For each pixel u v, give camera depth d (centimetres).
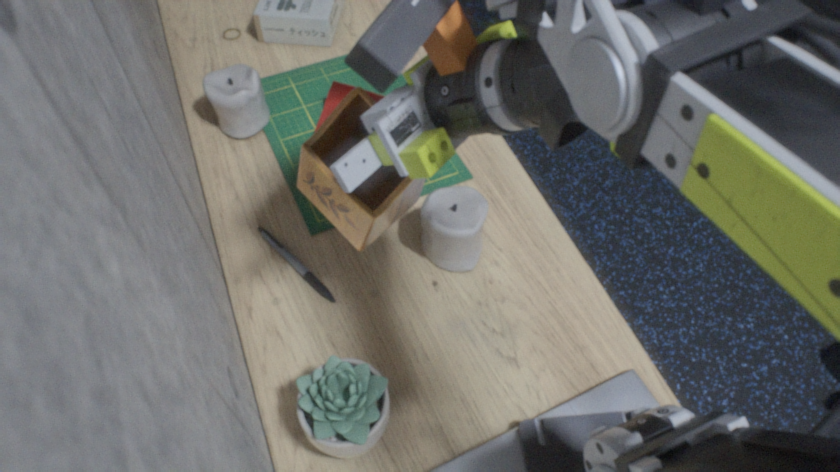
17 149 17.8
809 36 24.2
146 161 40.5
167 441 24.0
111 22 43.7
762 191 19.7
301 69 87.8
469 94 36.9
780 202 19.1
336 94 81.6
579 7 26.3
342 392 51.4
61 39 27.2
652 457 37.0
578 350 62.7
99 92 32.1
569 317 64.9
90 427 16.7
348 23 95.0
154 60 66.5
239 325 63.9
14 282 14.8
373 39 32.9
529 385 60.4
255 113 77.7
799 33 24.2
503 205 73.8
